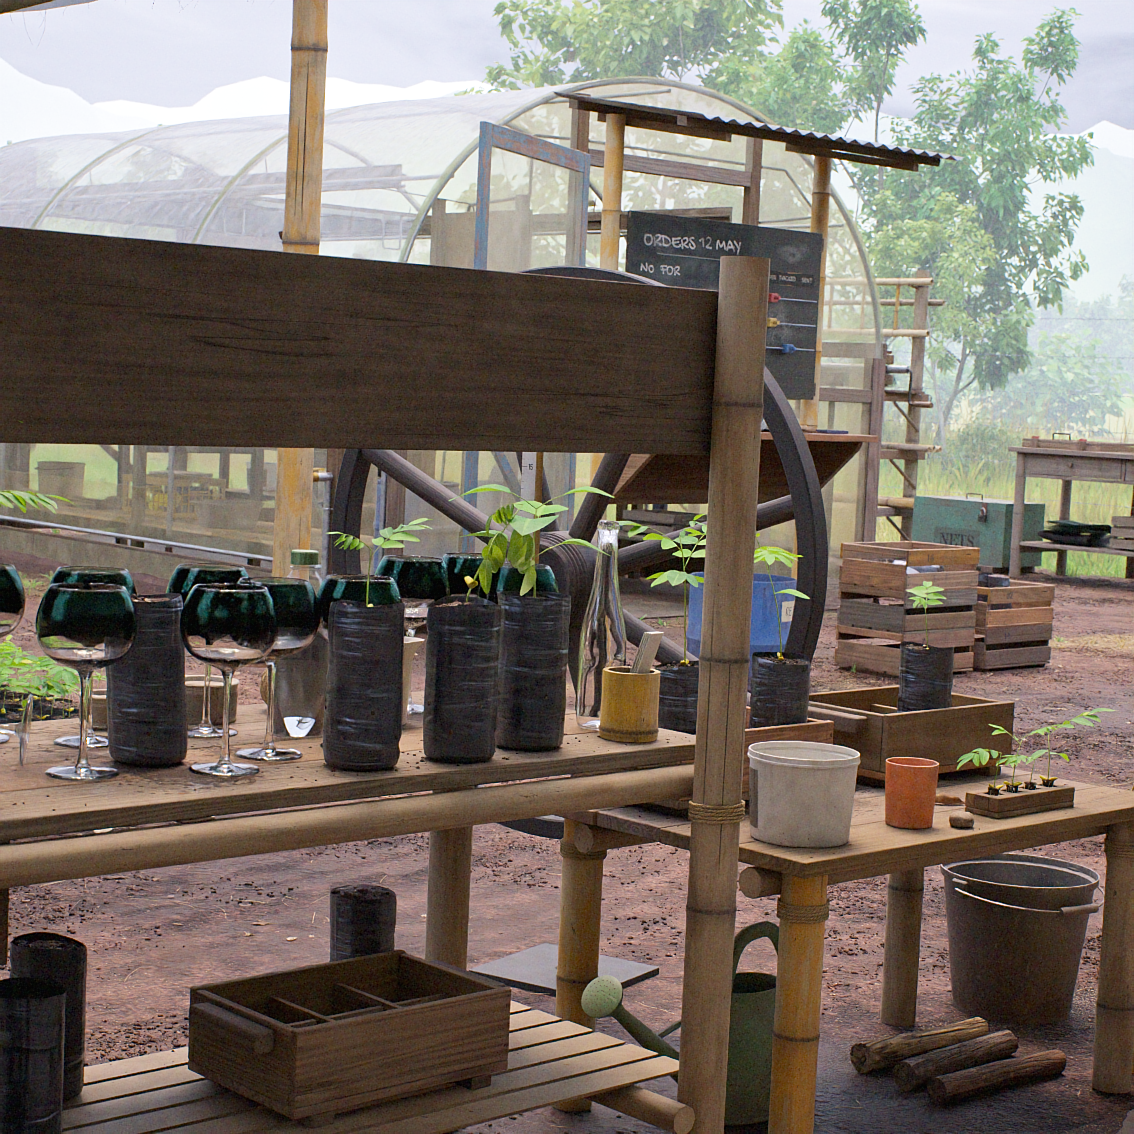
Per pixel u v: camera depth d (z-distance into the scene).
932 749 3.423
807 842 2.904
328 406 2.284
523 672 2.603
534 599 2.599
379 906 2.834
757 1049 3.171
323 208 12.135
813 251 8.147
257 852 2.285
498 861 4.833
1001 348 28.797
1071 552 15.143
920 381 14.645
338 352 2.286
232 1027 2.514
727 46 36.877
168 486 10.119
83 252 2.075
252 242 14.101
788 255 8.057
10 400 2.038
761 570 11.623
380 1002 2.694
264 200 11.559
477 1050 2.657
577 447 2.528
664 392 2.615
